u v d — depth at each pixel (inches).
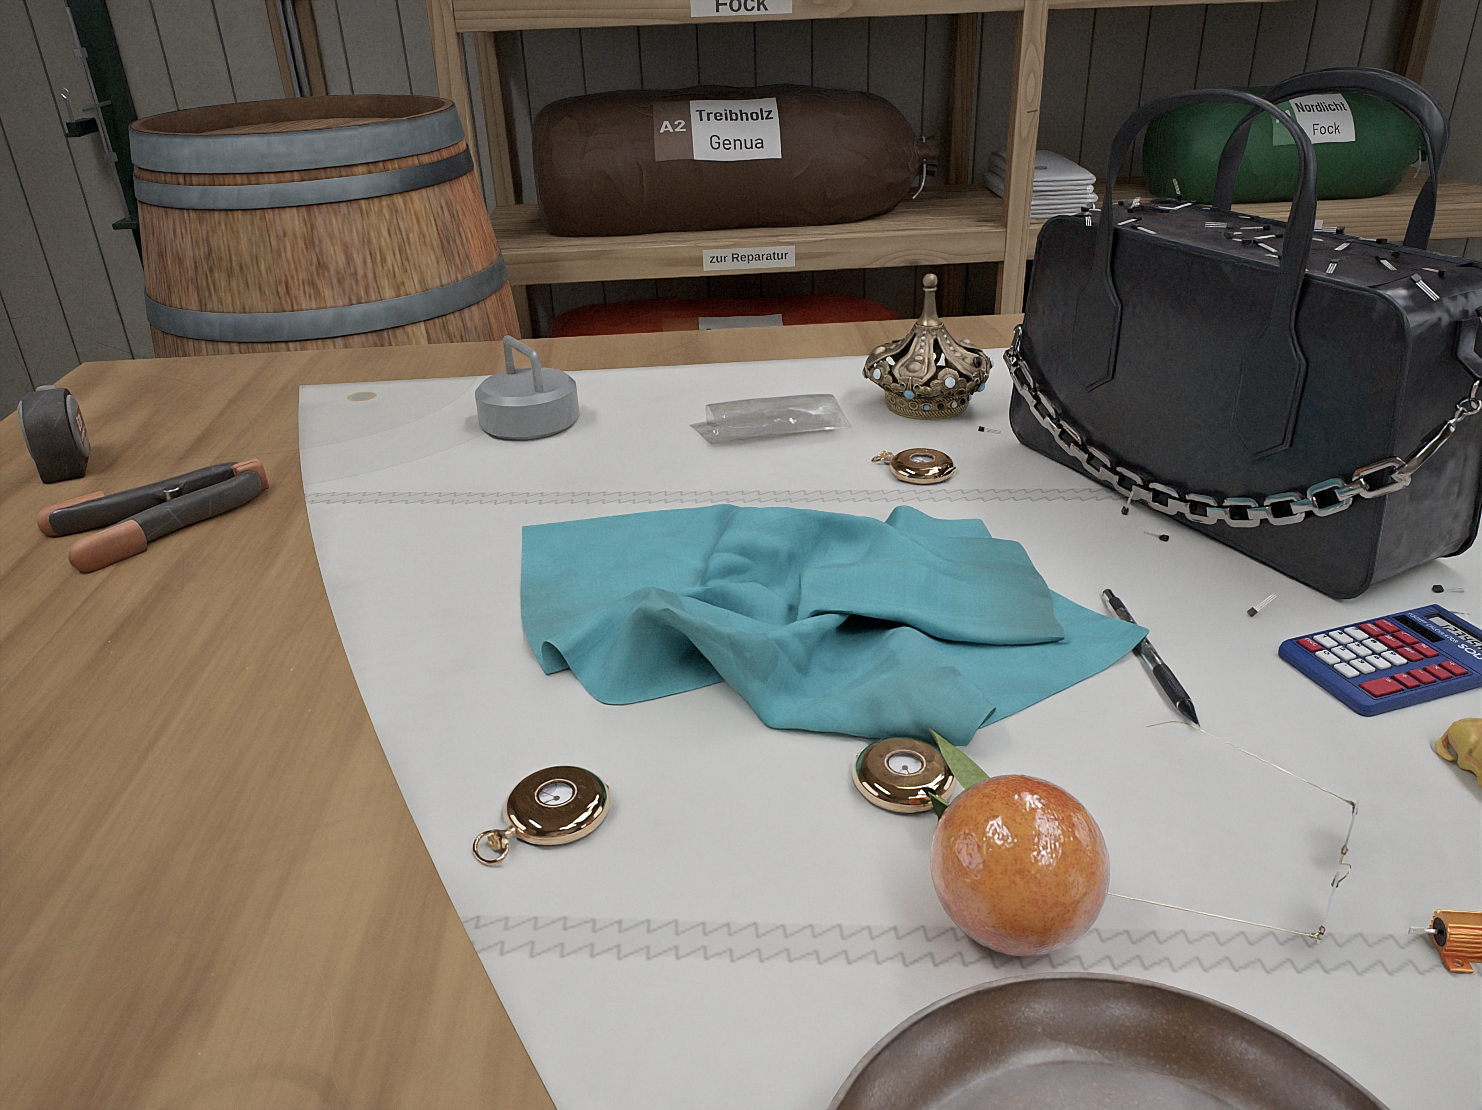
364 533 32.29
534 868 20.16
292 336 70.61
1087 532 30.95
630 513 32.91
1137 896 19.13
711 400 41.02
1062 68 111.60
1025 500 32.85
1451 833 20.22
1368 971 17.60
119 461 37.70
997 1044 16.12
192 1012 17.63
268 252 69.02
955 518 31.96
